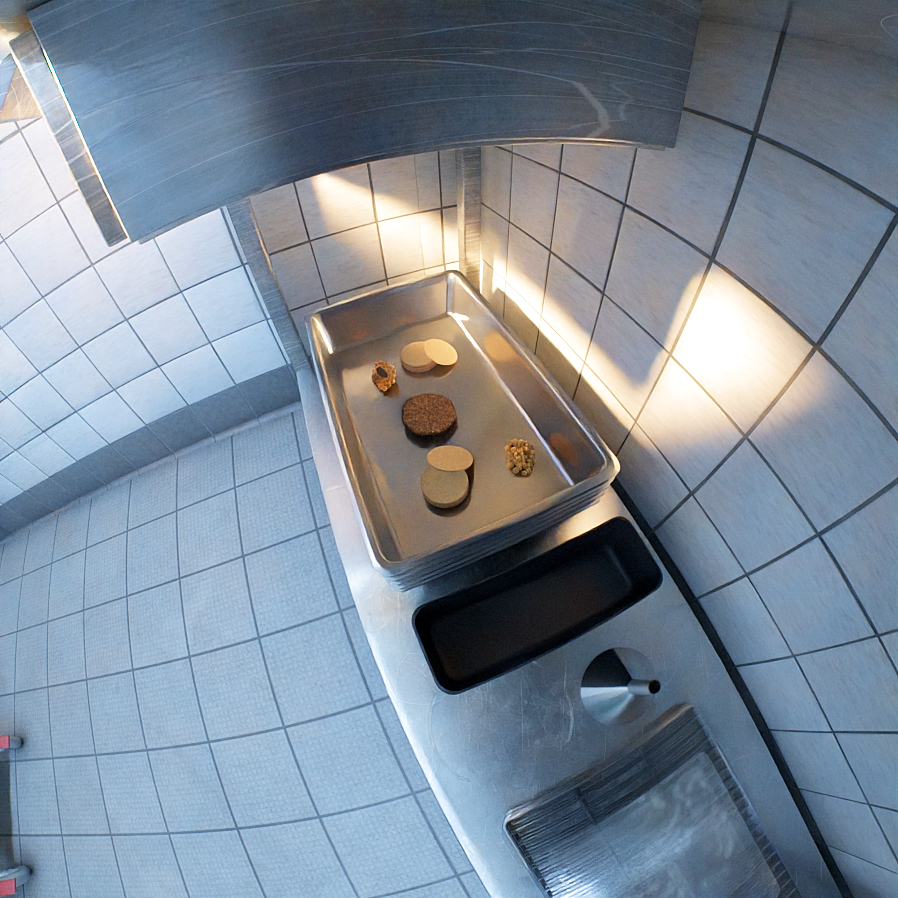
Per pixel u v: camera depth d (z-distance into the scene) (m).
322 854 0.395
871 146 0.120
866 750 0.198
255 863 0.361
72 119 0.082
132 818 0.359
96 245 0.450
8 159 0.237
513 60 0.150
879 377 0.192
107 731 0.470
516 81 0.162
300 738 0.542
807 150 0.171
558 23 0.133
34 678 0.493
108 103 0.084
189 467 0.912
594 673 0.438
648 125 0.207
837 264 0.197
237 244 0.619
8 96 0.056
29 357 0.490
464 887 0.364
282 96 0.127
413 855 0.407
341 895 0.342
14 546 0.718
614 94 0.181
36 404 0.567
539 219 0.604
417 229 0.775
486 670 0.408
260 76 0.114
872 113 0.105
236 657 0.630
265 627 0.674
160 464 0.918
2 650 0.509
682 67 0.167
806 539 0.311
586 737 0.399
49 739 0.410
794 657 0.336
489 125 0.183
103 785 0.387
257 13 0.087
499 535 0.423
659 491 0.574
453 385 0.665
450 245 0.842
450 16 0.119
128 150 0.107
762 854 0.227
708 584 0.503
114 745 0.454
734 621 0.453
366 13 0.106
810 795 0.270
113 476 0.859
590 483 0.436
